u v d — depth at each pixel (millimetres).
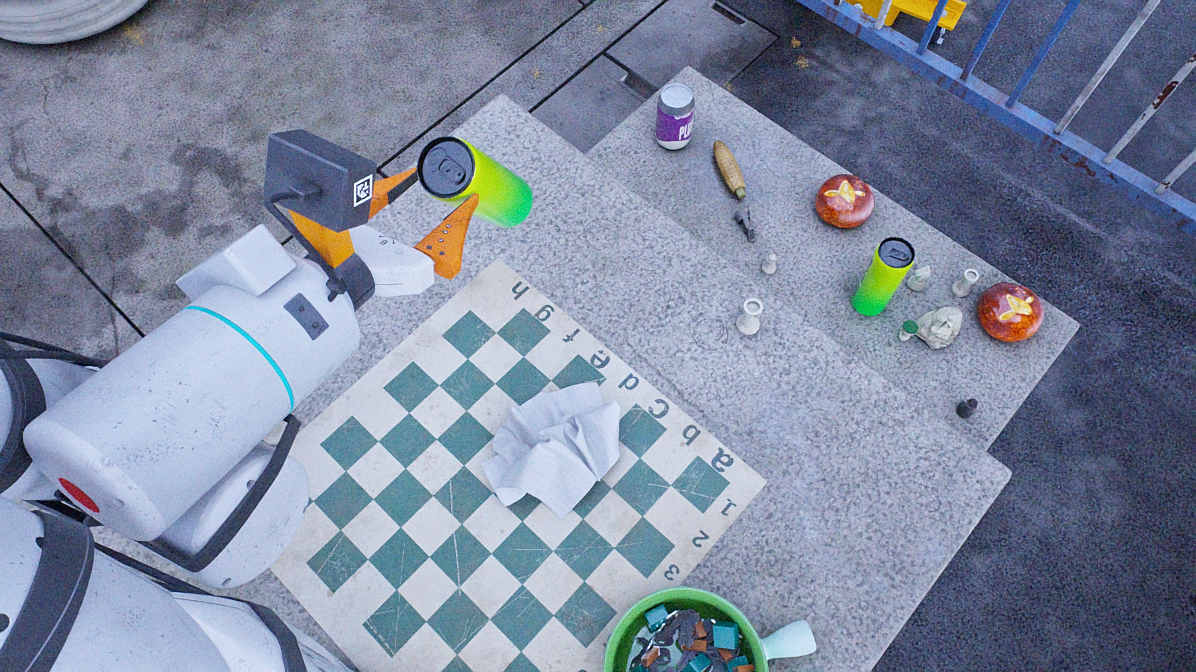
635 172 1470
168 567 889
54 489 568
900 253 1214
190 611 428
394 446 946
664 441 945
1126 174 1786
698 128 1512
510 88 2119
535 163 1122
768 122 1517
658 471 930
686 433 949
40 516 391
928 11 2085
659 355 993
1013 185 1970
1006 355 1306
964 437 945
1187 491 1642
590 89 2115
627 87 2117
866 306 1313
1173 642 1520
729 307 1021
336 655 848
